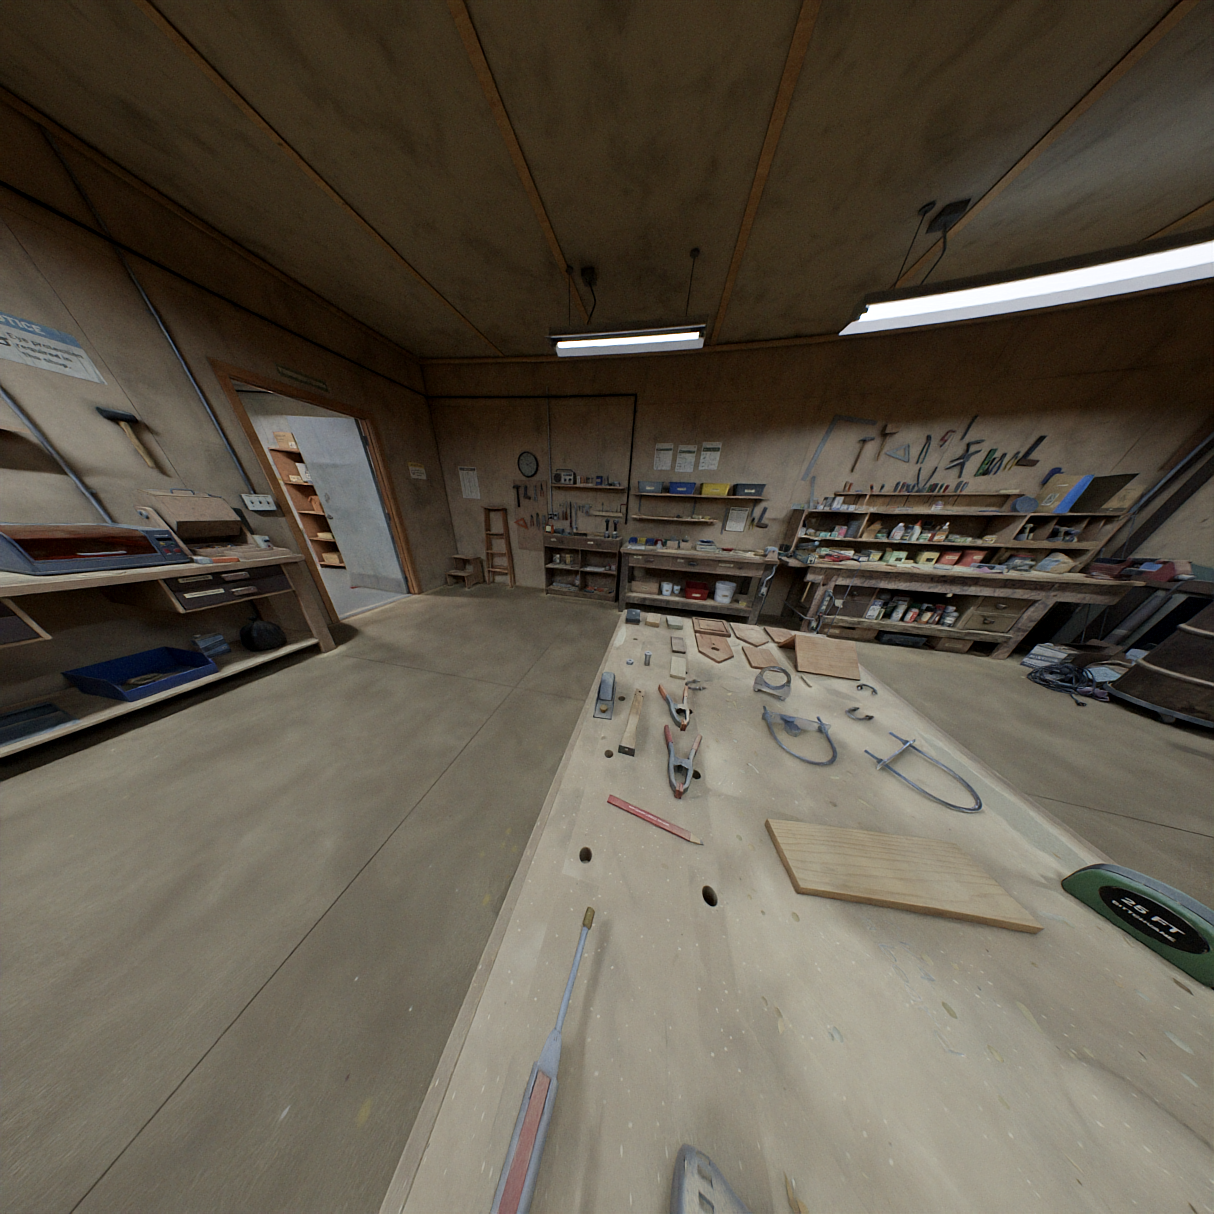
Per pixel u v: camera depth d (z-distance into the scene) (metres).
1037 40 1.178
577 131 1.350
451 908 0.992
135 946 0.938
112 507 1.809
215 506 1.947
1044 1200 0.266
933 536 2.948
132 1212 0.651
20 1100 0.756
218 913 0.990
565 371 3.234
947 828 0.513
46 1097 0.754
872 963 0.360
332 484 3.443
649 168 1.462
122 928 0.973
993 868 0.465
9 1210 0.668
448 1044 0.295
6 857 1.155
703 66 1.172
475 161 1.485
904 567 2.832
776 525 3.377
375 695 1.962
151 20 1.262
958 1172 0.268
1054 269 1.627
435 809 1.282
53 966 0.918
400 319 2.775
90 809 1.290
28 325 1.606
